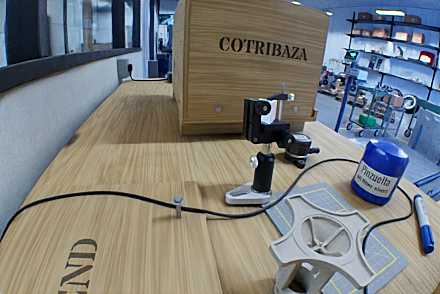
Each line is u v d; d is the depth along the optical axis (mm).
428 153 2648
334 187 314
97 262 164
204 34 326
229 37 339
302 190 298
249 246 211
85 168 312
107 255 173
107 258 170
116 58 945
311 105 452
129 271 163
